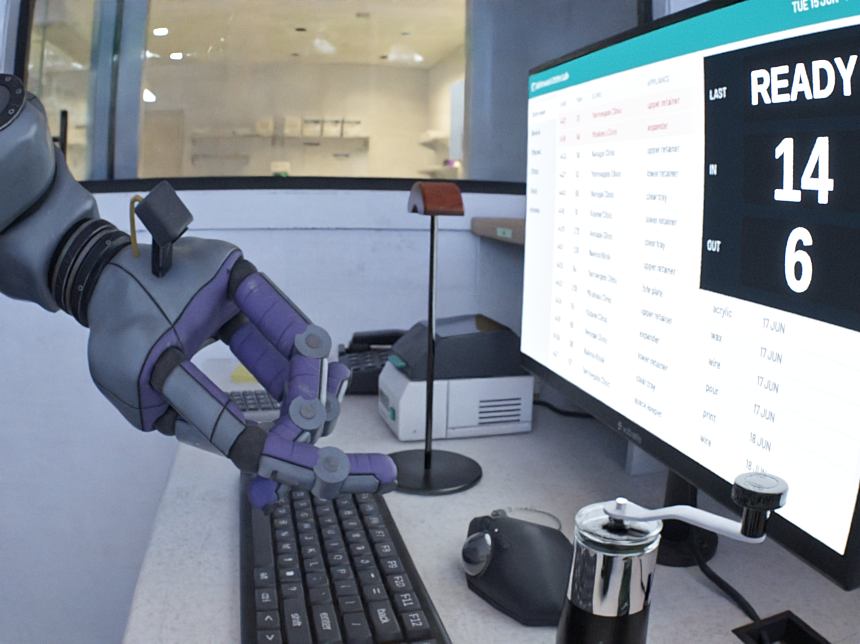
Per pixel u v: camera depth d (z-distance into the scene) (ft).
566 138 2.148
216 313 1.275
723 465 1.360
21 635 4.080
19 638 4.079
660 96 1.584
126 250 1.231
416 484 2.302
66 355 3.920
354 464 1.130
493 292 4.303
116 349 1.124
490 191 4.534
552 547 1.627
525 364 2.554
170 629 1.425
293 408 1.155
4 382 3.846
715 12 1.320
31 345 3.859
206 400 1.108
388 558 1.678
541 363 2.398
